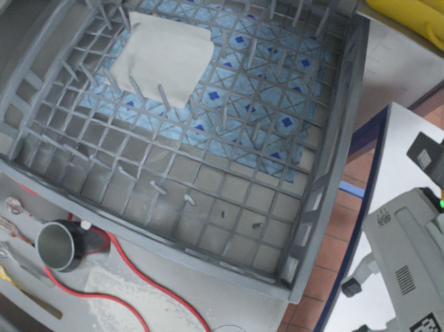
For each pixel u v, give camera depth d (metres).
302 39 0.472
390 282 0.208
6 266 0.389
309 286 1.237
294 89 0.455
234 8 0.496
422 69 0.528
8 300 0.717
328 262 1.261
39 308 0.376
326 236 1.287
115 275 0.394
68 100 0.454
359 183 1.342
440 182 0.154
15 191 0.418
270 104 0.443
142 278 0.388
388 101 0.708
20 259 0.393
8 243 0.398
